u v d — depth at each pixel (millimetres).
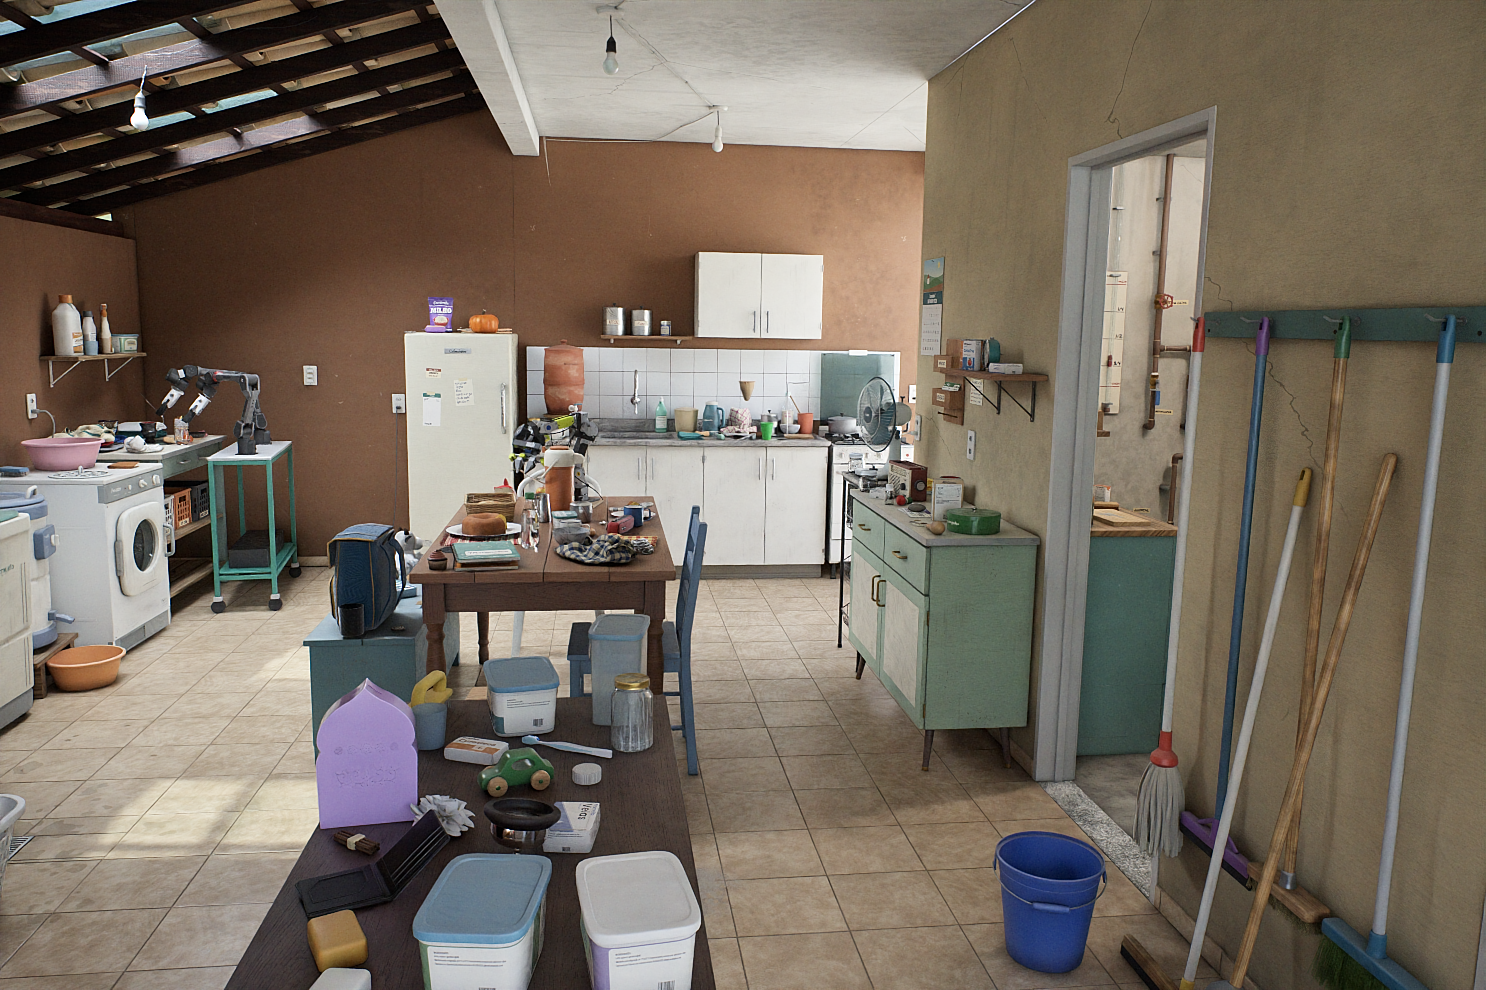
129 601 5133
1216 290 2735
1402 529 2101
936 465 5026
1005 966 2742
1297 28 2415
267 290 6770
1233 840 2665
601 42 4553
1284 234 2462
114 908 2937
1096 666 4073
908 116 6013
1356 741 2230
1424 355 2044
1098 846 3393
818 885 3125
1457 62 1964
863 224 7189
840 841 3396
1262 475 2546
